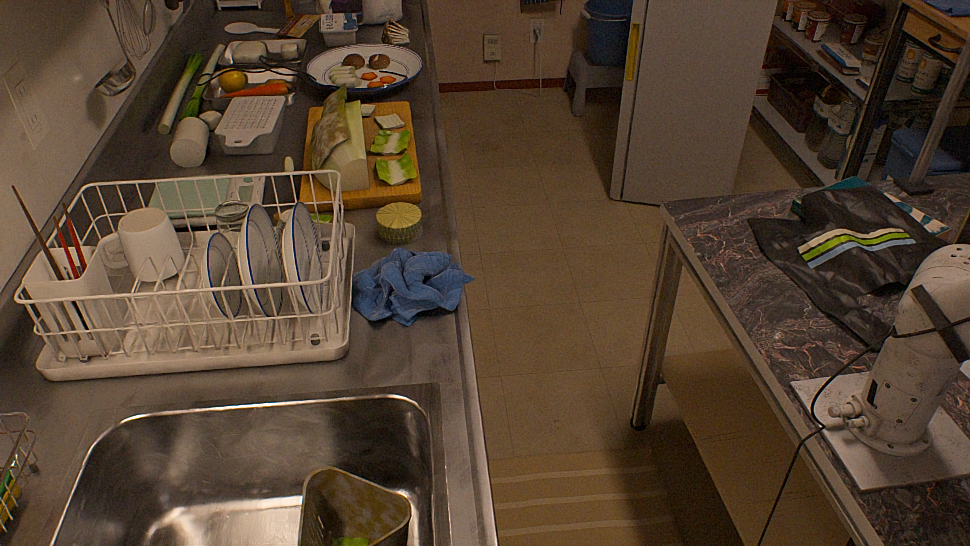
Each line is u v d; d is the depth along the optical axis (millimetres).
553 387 2133
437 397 977
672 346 2266
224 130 1466
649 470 1895
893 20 2291
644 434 1997
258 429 992
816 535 1497
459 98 3663
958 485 1028
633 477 1881
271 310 1056
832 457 1066
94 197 1284
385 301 1096
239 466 1031
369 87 1718
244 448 1010
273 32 2025
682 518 1793
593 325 2342
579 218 2821
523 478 1879
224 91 1733
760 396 1794
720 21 2394
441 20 3497
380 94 1721
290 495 1067
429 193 1379
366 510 990
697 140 2662
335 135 1314
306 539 922
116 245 1230
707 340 2287
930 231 1463
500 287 2493
